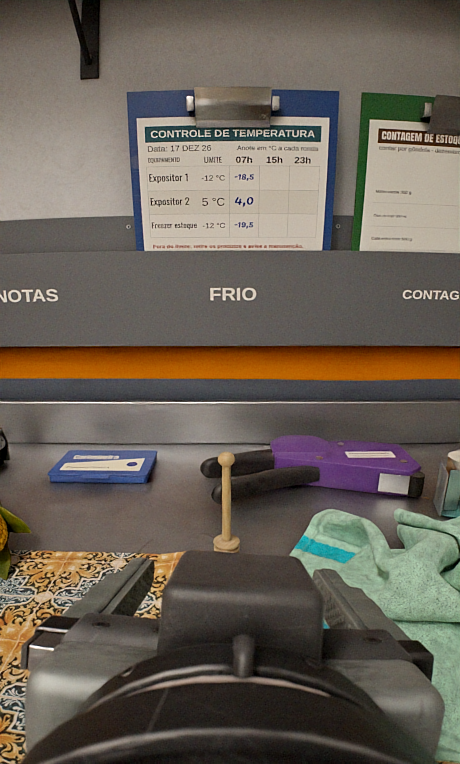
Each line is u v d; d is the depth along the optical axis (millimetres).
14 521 337
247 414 584
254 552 359
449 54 466
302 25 460
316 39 465
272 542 373
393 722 71
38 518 407
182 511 424
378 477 450
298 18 457
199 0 451
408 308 535
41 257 519
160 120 456
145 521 406
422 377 588
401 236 509
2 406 583
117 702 54
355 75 477
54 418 588
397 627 134
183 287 529
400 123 455
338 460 465
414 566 258
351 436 593
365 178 482
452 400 584
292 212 498
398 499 444
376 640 102
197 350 578
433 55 467
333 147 468
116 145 504
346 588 177
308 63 474
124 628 103
